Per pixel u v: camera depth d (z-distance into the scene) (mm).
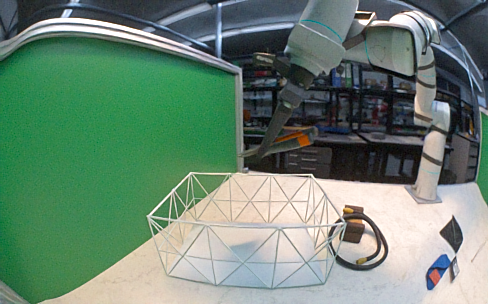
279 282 311
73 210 248
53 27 136
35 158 173
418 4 939
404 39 178
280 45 4769
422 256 240
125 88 362
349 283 274
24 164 143
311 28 263
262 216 530
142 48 385
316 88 1789
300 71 304
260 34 3982
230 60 2479
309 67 294
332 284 285
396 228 404
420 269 201
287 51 301
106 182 331
